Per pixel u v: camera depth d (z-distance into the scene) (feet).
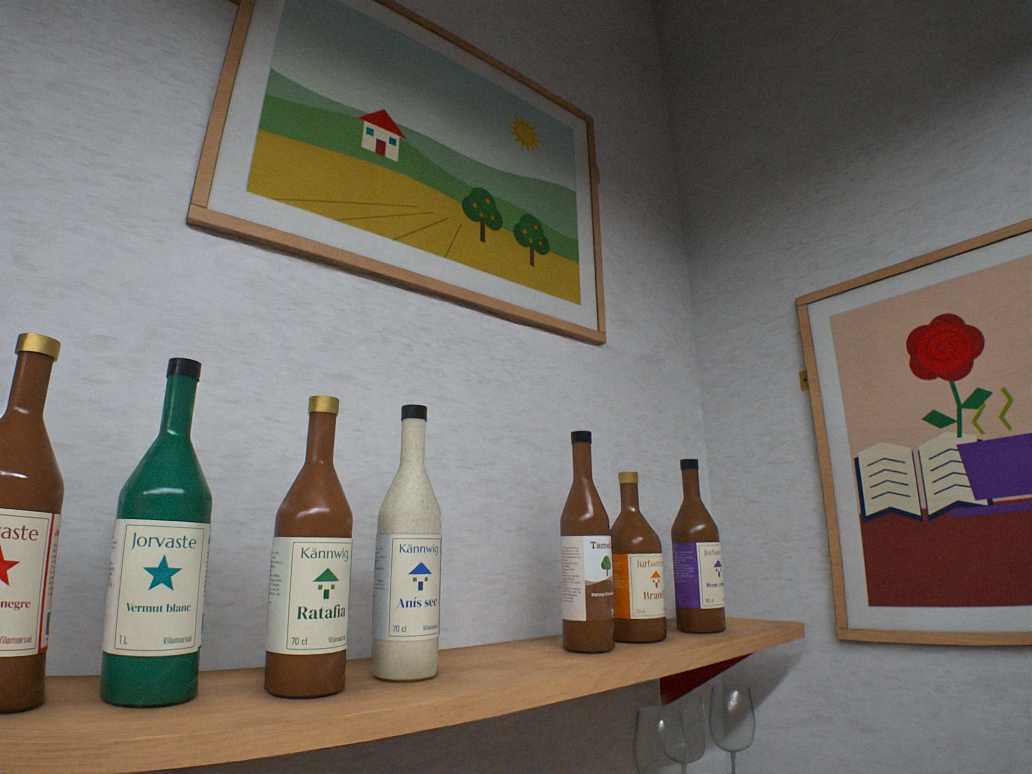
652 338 4.008
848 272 3.476
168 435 1.644
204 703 1.484
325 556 1.712
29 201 1.855
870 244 3.382
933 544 2.823
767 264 3.953
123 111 2.123
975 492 2.702
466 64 3.376
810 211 3.741
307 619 1.644
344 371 2.509
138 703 1.371
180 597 1.500
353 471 2.435
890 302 3.205
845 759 2.974
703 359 4.264
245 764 1.916
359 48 2.892
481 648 2.500
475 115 3.324
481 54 3.455
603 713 3.001
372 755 2.207
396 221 2.807
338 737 1.438
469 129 3.267
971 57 2.954
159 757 1.176
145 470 1.560
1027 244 2.638
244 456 2.172
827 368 3.463
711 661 2.458
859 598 3.079
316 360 2.439
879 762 2.825
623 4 4.924
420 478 2.084
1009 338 2.671
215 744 1.256
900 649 2.881
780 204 3.933
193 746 1.226
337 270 2.593
